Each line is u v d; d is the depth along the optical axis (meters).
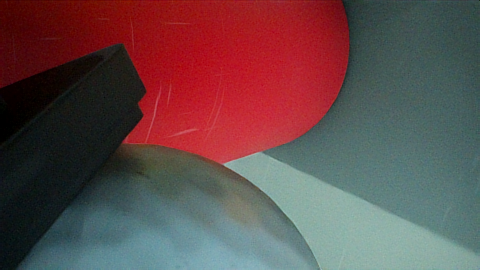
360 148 0.222
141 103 0.128
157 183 0.058
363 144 0.222
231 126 0.165
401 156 0.216
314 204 0.234
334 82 0.211
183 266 0.052
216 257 0.054
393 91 0.214
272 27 0.169
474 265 0.208
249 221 0.058
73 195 0.050
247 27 0.159
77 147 0.050
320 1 0.199
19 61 0.100
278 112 0.185
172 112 0.138
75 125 0.051
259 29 0.164
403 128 0.214
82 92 0.053
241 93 0.161
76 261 0.051
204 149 0.162
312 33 0.190
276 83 0.175
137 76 0.063
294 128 0.207
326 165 0.230
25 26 0.101
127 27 0.121
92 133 0.053
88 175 0.053
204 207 0.057
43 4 0.105
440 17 0.203
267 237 0.059
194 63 0.140
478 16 0.198
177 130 0.143
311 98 0.200
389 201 0.220
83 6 0.113
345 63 0.214
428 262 0.216
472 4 0.198
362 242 0.227
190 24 0.139
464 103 0.203
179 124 0.143
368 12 0.215
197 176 0.060
